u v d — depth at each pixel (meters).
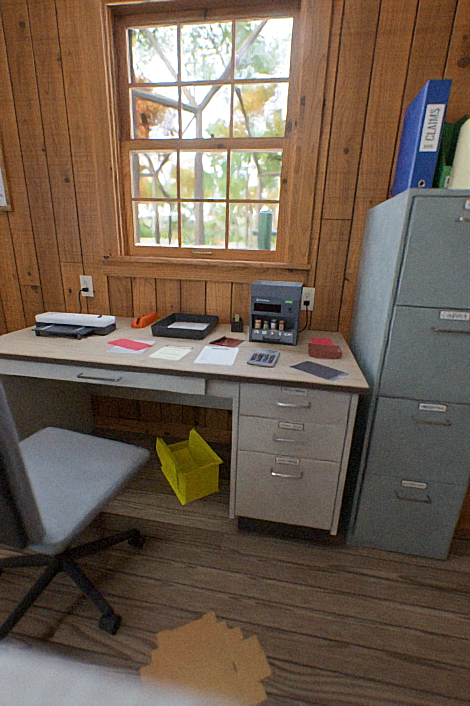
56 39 1.545
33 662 0.203
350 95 1.423
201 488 1.580
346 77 1.406
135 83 1.621
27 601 1.025
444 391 1.104
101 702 0.187
